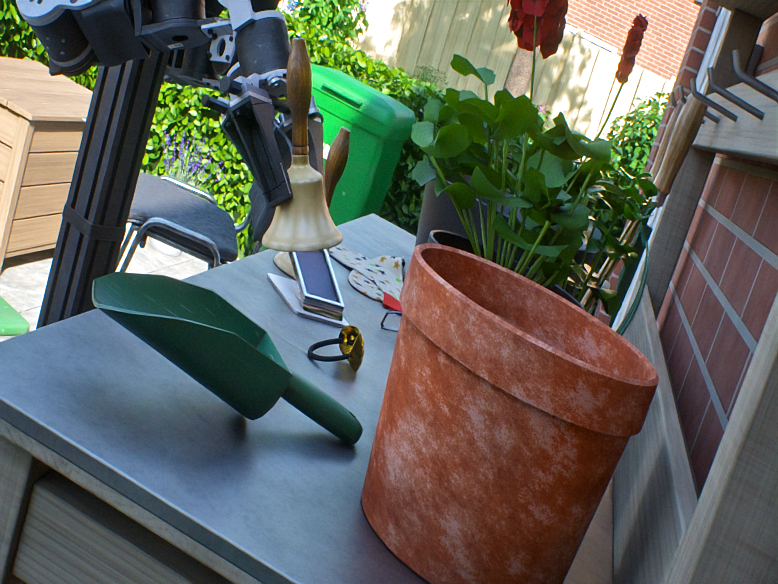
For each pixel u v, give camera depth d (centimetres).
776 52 144.0
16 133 325.8
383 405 73.7
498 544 67.3
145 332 71.8
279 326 103.5
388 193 478.0
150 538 69.2
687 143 129.8
